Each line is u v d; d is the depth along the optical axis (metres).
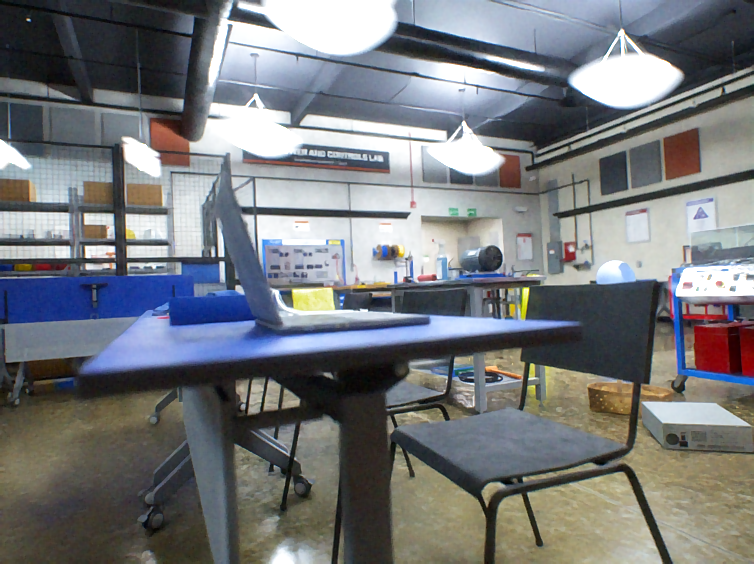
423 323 0.741
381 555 0.595
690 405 2.515
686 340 6.024
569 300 1.283
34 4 5.455
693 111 7.894
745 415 2.705
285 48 6.679
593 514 1.636
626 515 1.619
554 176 11.151
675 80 8.363
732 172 7.723
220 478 0.646
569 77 6.516
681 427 2.214
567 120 10.173
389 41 5.344
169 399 3.118
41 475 2.257
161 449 2.569
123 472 2.247
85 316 4.183
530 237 11.431
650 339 1.035
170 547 1.545
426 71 7.582
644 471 1.982
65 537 1.643
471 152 7.958
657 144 8.803
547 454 1.007
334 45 4.095
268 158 8.782
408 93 8.400
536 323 0.688
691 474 1.930
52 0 5.011
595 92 5.559
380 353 0.525
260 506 1.816
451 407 3.188
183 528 1.669
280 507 1.779
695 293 2.973
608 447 1.013
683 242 8.475
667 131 8.675
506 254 11.106
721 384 3.502
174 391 3.133
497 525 1.591
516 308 7.781
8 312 3.949
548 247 11.229
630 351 1.067
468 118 9.775
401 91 8.302
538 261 11.517
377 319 0.715
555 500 1.754
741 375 2.973
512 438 1.122
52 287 4.080
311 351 0.491
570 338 0.647
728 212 7.795
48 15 5.673
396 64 7.301
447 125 10.144
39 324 3.844
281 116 8.946
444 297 1.754
